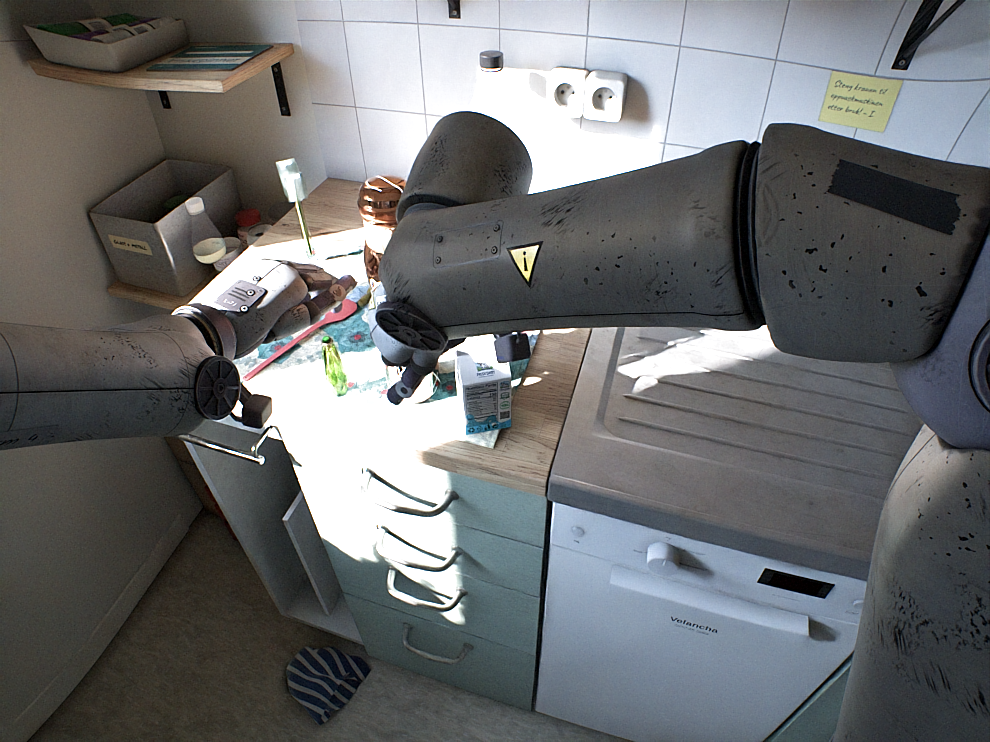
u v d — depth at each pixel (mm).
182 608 1493
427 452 705
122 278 1238
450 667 1197
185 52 1042
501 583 895
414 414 741
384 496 836
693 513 635
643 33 879
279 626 1468
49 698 1288
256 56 1001
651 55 897
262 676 1376
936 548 192
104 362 325
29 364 280
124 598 1446
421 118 1083
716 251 206
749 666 841
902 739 224
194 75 942
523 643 1011
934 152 846
